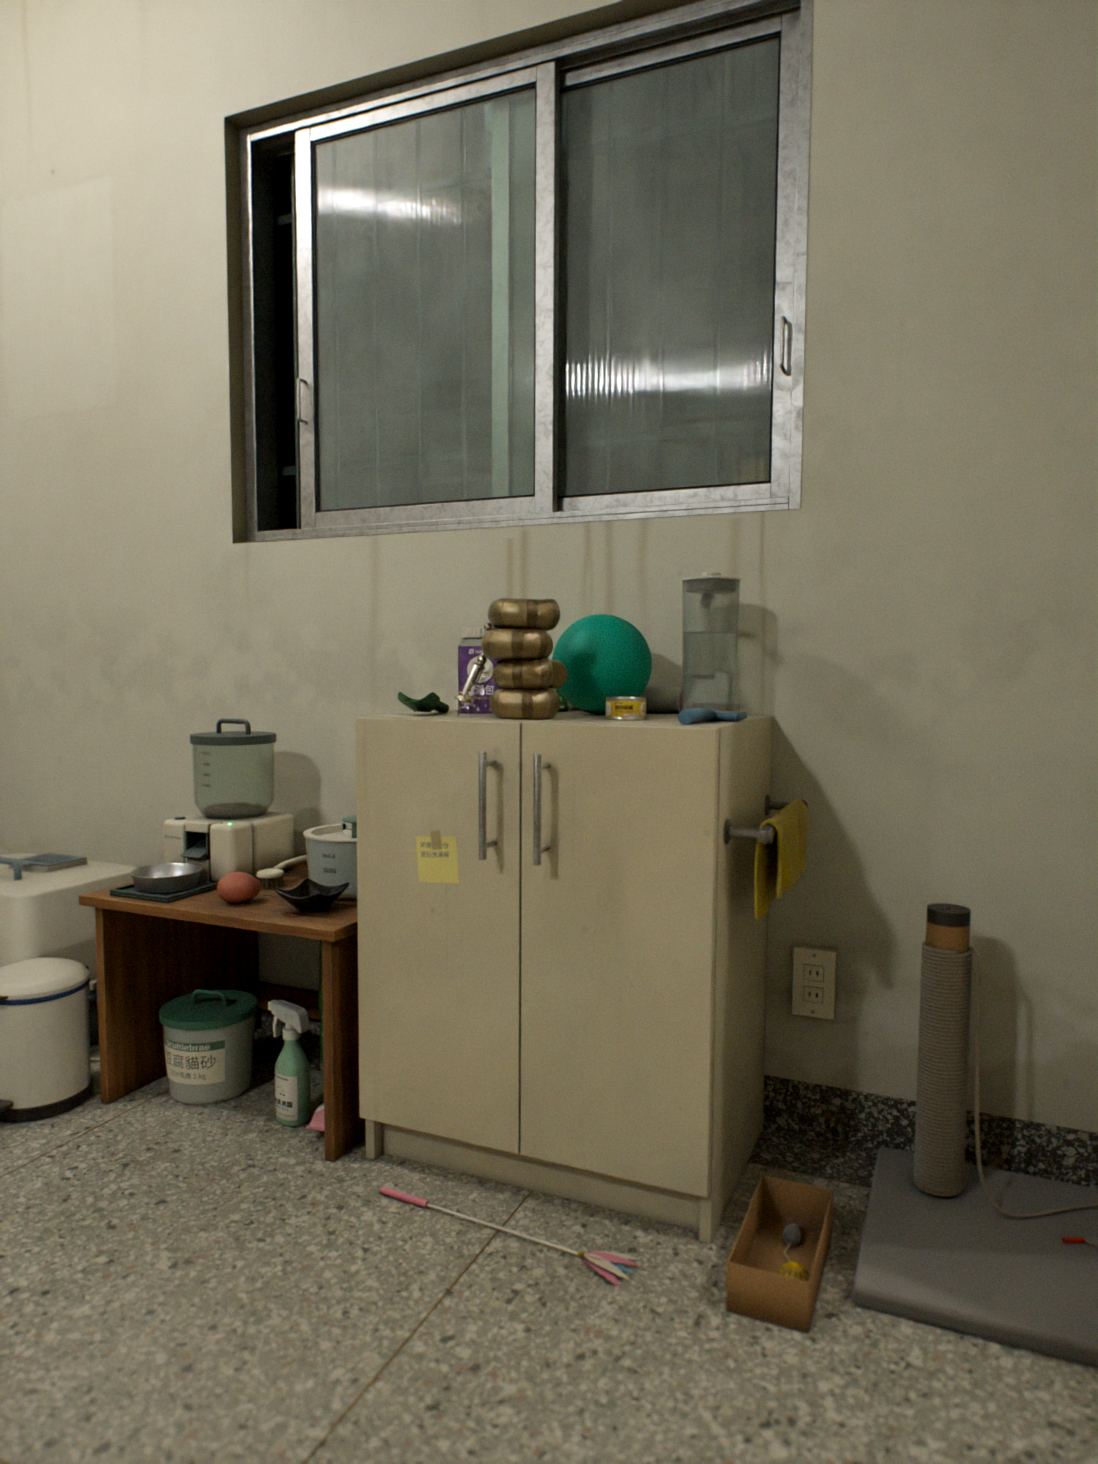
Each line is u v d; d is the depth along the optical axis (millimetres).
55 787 2479
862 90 1592
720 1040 1423
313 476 2156
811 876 1715
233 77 2102
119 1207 1500
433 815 1530
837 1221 1474
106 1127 1760
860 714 1662
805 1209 1452
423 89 1971
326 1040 1625
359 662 2073
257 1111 1827
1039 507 1530
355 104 2038
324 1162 1640
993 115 1518
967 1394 1122
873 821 1665
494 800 1484
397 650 2032
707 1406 1101
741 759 1488
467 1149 1601
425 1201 1501
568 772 1430
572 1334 1219
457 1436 1056
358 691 2079
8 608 2504
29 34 2336
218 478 2194
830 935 1708
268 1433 1058
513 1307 1270
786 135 1735
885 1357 1182
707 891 1356
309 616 2118
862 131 1597
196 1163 1634
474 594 1949
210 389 2186
